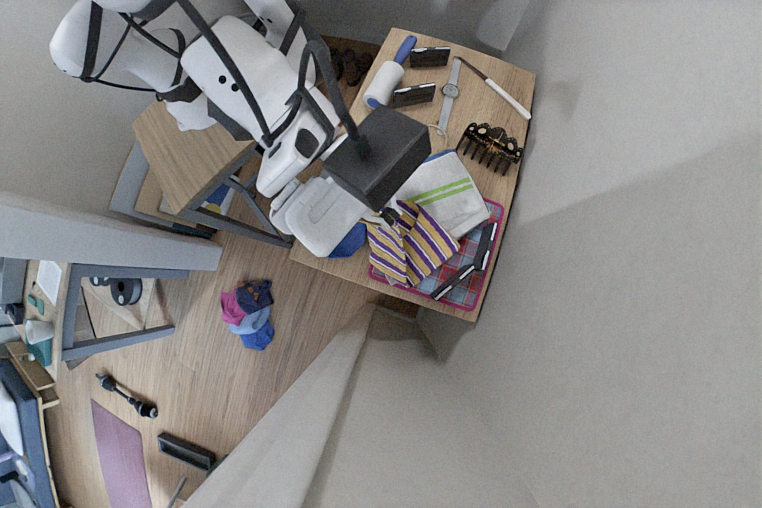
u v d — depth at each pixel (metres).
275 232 1.190
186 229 1.149
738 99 0.085
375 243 0.472
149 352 1.277
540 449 0.213
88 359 1.271
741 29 0.066
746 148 0.084
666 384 0.119
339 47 1.420
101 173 0.674
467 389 0.449
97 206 0.698
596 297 0.227
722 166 0.106
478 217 0.476
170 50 0.217
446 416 0.338
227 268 1.314
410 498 0.164
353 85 1.375
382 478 0.182
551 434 0.210
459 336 0.609
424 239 0.465
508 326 0.396
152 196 0.904
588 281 0.247
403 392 0.384
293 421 0.208
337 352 0.440
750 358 0.066
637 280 0.180
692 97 0.131
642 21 0.187
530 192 0.473
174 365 1.271
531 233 0.423
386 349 0.605
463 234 0.479
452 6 1.011
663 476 0.087
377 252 0.470
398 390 0.386
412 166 0.190
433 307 0.499
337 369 0.356
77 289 0.650
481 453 0.256
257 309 1.246
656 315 0.149
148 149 0.540
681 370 0.111
